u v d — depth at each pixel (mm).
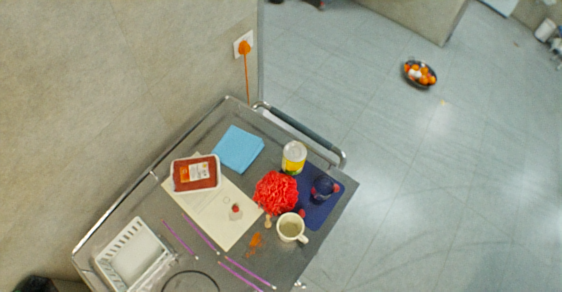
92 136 690
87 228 848
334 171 946
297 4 3140
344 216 1849
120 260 738
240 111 1054
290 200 852
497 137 2301
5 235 521
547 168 2152
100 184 814
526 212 1895
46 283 716
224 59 1057
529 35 3607
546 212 1895
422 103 2434
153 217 823
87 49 537
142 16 622
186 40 818
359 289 1598
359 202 1906
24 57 404
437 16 2700
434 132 2268
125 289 675
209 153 954
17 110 442
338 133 2195
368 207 1889
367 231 1799
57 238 725
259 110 1648
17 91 423
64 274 824
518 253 1705
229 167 928
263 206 869
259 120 1037
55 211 675
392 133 2229
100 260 689
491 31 3388
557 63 3299
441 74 2684
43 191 605
